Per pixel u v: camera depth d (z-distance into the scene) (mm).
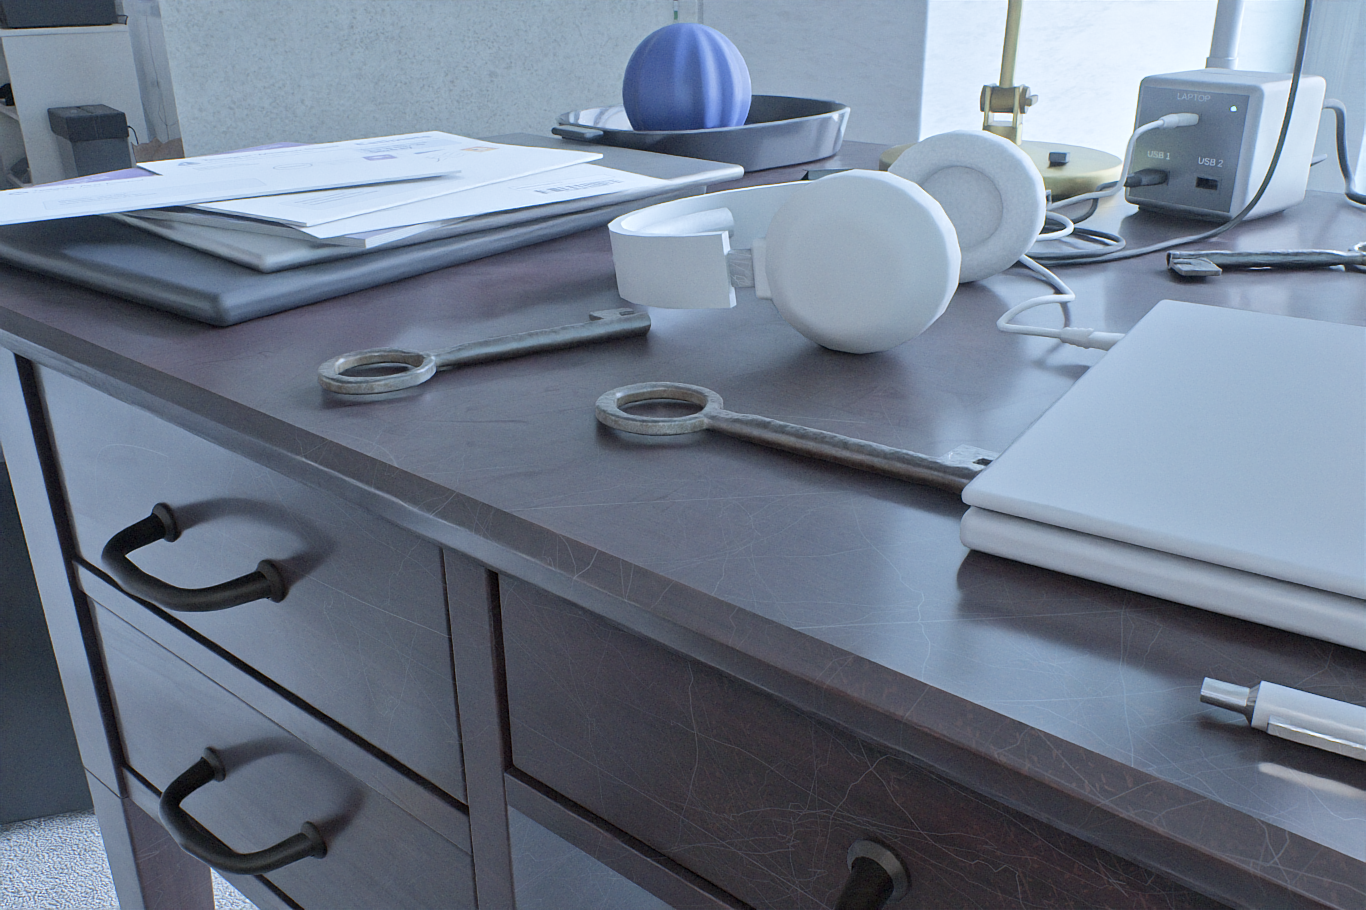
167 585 536
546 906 511
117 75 4316
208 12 1850
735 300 521
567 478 384
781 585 319
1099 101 1743
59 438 667
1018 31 822
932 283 465
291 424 430
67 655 757
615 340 518
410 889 557
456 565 443
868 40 1569
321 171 708
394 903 572
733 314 553
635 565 330
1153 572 303
